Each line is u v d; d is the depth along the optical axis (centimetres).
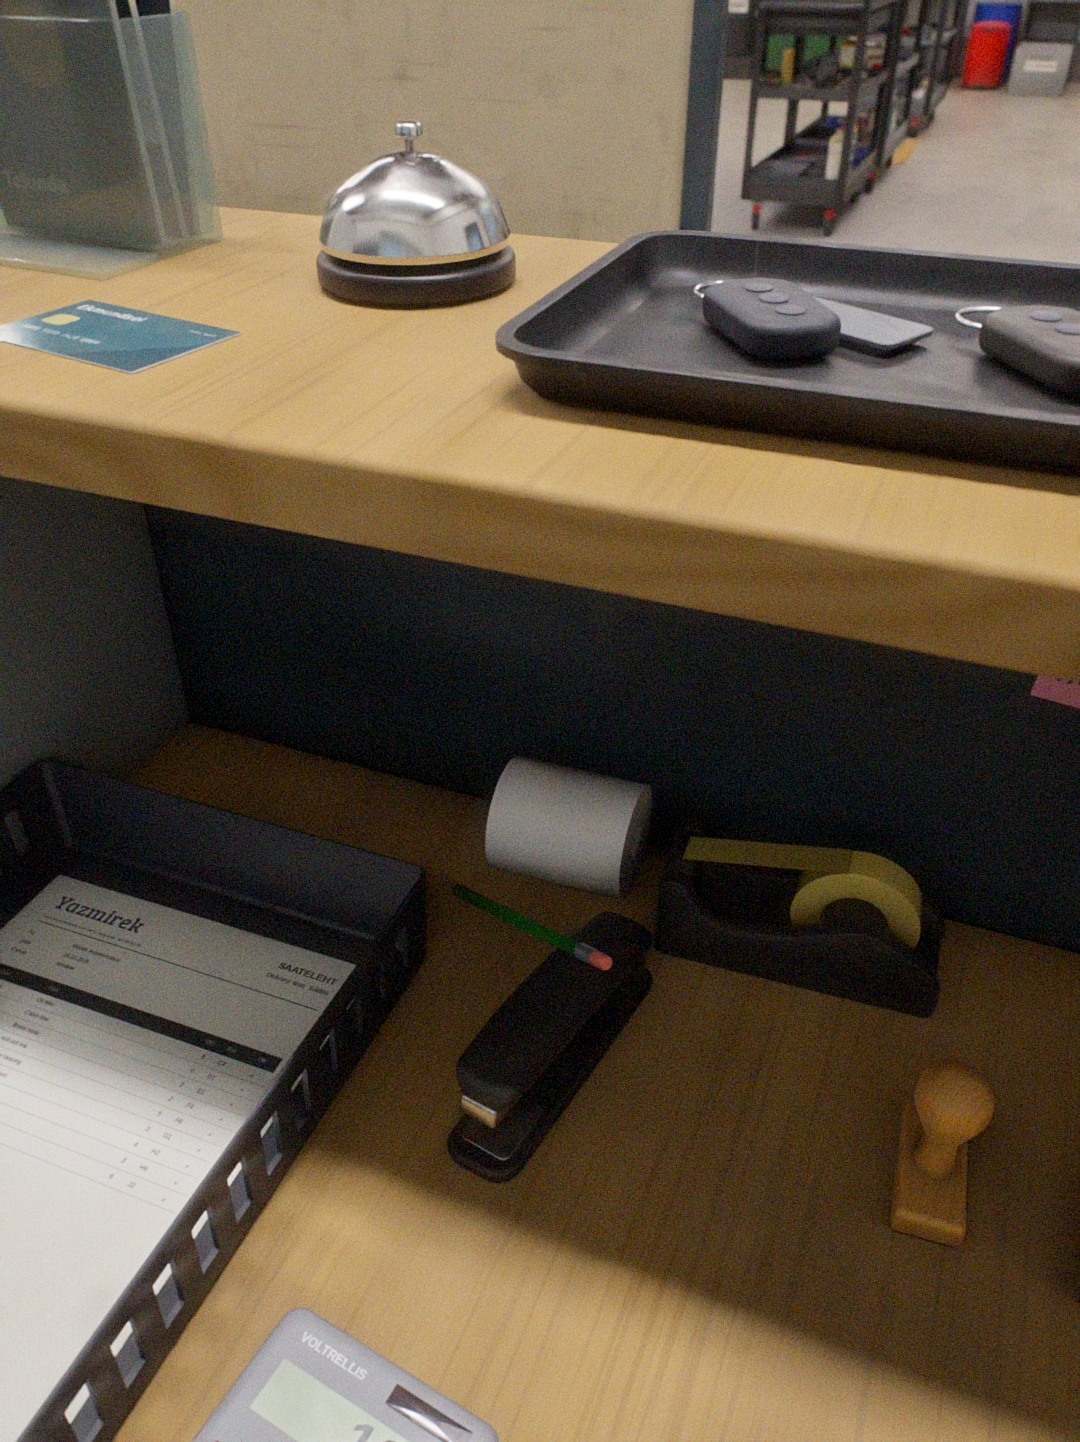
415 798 74.8
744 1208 51.2
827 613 30.8
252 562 71.5
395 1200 51.6
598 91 164.6
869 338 40.7
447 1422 42.2
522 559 33.6
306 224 58.8
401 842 71.3
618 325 43.9
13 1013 59.8
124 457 37.4
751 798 66.6
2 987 61.2
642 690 65.4
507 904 66.8
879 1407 44.4
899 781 62.2
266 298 47.8
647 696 65.5
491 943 64.3
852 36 471.4
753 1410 44.3
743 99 876.0
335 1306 47.7
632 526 31.6
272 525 36.6
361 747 76.8
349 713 75.5
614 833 63.2
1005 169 642.6
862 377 39.0
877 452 34.2
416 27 169.3
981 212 553.6
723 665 62.4
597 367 35.0
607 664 65.4
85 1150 53.2
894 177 624.9
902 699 59.4
